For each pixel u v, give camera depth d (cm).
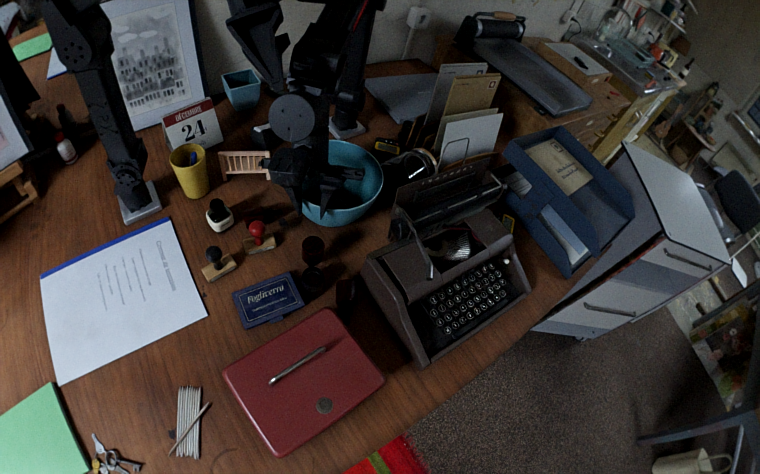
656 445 121.1
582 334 138.4
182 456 41.5
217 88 87.9
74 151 65.3
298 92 38.8
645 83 147.4
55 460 33.8
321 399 44.5
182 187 64.1
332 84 45.0
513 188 84.1
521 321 65.4
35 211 57.1
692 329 168.0
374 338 58.4
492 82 73.8
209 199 67.9
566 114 98.6
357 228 70.7
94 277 53.0
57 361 43.1
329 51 39.7
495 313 62.2
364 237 69.8
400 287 58.1
